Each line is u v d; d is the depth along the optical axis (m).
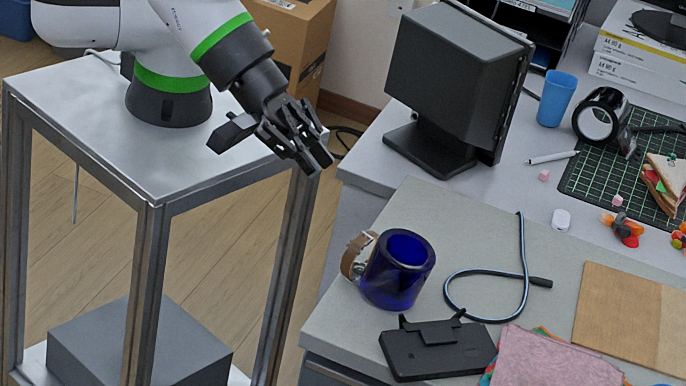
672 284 1.802
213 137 1.589
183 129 1.961
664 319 1.714
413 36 1.949
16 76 1.999
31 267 2.837
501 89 1.952
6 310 2.257
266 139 1.556
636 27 2.468
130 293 1.918
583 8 2.555
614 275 1.784
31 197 3.071
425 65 1.950
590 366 1.559
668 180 2.067
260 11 3.343
